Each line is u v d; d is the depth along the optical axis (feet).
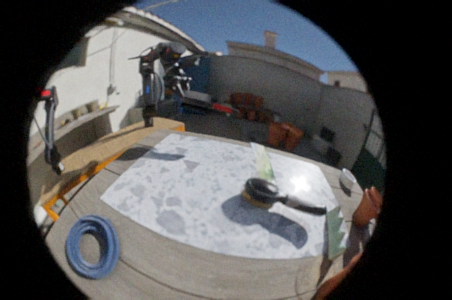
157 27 3.951
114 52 3.073
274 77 10.065
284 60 9.243
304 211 0.637
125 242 0.512
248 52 10.181
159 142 1.502
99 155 1.352
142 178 0.957
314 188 0.963
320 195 0.877
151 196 0.820
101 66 3.001
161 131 1.807
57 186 0.722
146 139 1.563
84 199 0.659
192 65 1.096
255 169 1.168
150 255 0.488
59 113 1.972
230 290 0.362
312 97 9.513
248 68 10.391
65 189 0.818
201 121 10.872
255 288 0.355
